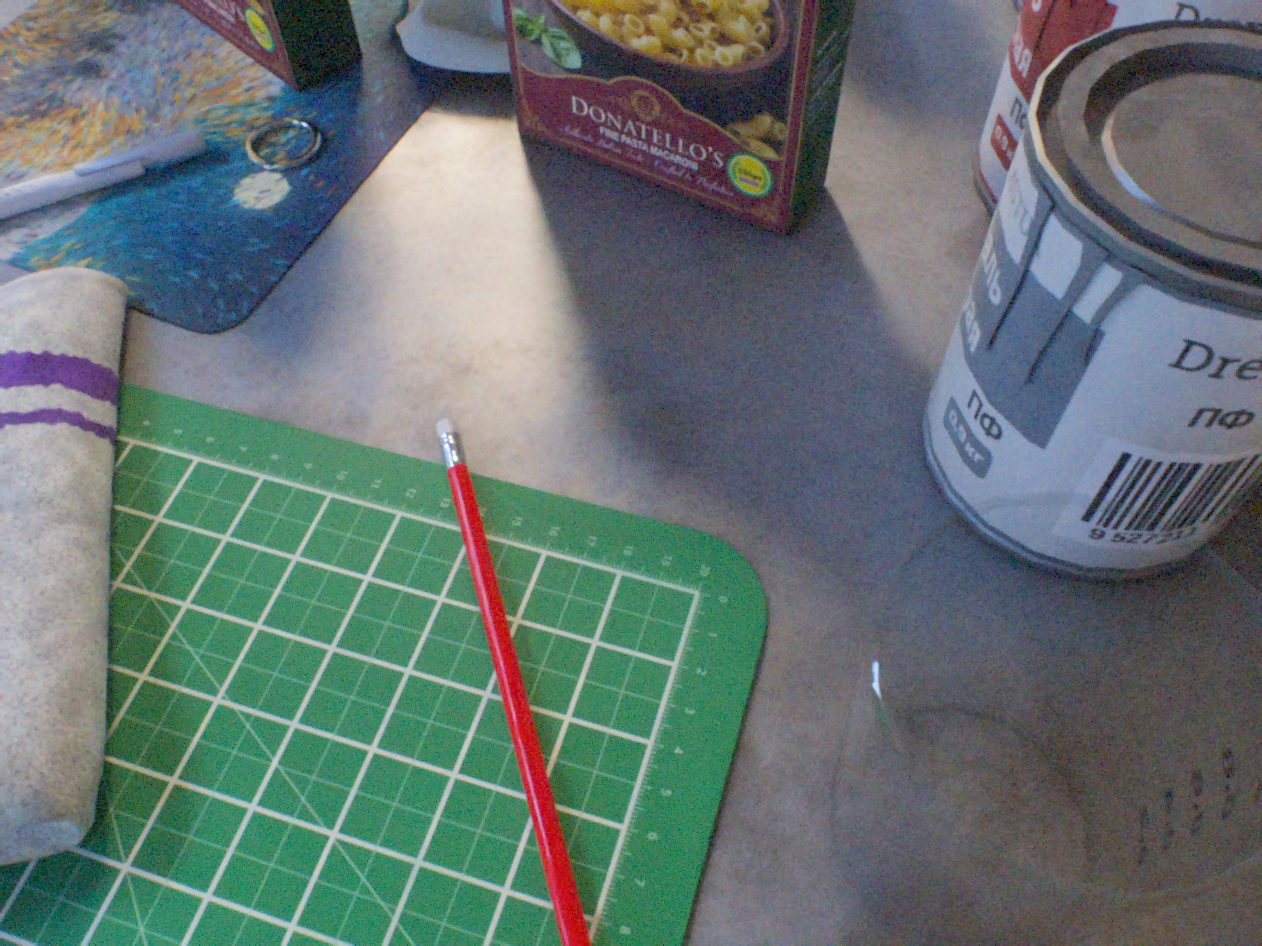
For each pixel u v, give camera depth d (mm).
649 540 348
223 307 410
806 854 294
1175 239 241
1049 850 294
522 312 407
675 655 326
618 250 425
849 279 415
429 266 422
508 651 320
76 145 465
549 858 286
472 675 323
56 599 309
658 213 437
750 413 379
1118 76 282
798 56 362
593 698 318
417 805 301
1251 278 241
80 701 294
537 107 447
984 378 313
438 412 381
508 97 480
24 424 345
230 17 484
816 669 325
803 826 298
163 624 334
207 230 434
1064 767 306
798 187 412
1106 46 282
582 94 428
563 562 344
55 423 349
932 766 307
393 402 384
